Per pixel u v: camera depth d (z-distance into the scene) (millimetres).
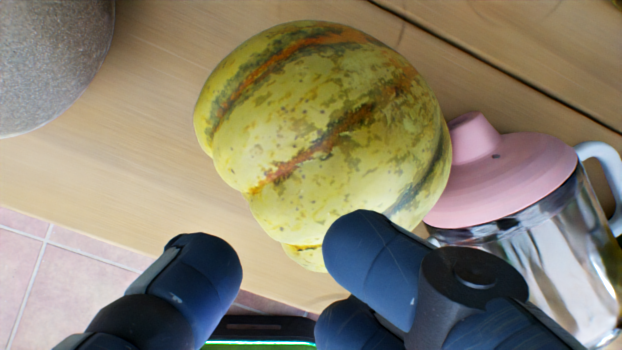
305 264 140
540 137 171
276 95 116
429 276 61
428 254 67
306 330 1075
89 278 1075
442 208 173
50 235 1039
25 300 1063
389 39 202
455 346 56
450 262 65
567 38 215
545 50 215
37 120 150
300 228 123
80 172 193
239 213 209
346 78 119
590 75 222
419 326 64
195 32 188
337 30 131
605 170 194
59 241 1045
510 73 217
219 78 126
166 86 191
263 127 116
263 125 116
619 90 226
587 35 217
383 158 120
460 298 57
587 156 187
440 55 207
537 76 217
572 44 216
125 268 1085
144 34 185
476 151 171
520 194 154
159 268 76
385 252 69
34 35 126
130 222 201
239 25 191
